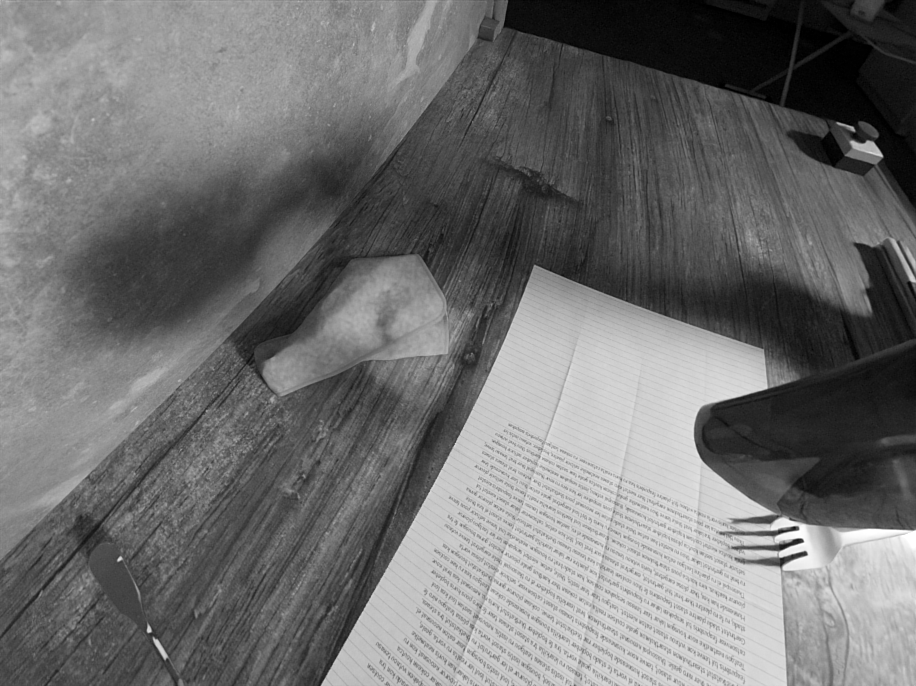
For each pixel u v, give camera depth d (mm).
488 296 301
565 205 390
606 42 2143
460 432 186
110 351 152
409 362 247
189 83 189
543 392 206
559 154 466
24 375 100
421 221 394
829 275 201
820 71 1544
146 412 178
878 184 262
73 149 133
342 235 379
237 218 247
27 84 112
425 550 108
